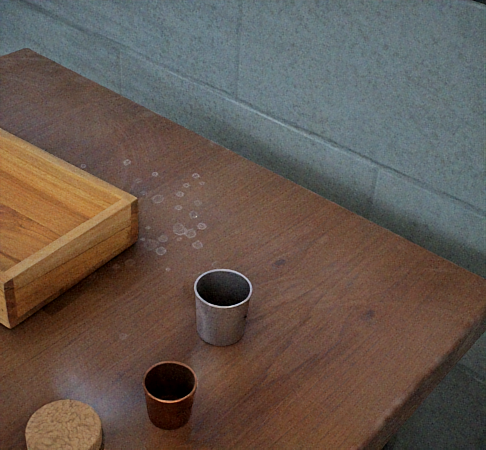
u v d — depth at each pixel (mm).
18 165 774
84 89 963
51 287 654
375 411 596
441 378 672
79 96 948
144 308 668
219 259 725
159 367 574
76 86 968
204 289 644
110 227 688
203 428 573
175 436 566
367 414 593
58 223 734
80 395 590
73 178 730
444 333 667
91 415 485
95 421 482
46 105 927
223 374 615
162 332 647
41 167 752
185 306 673
